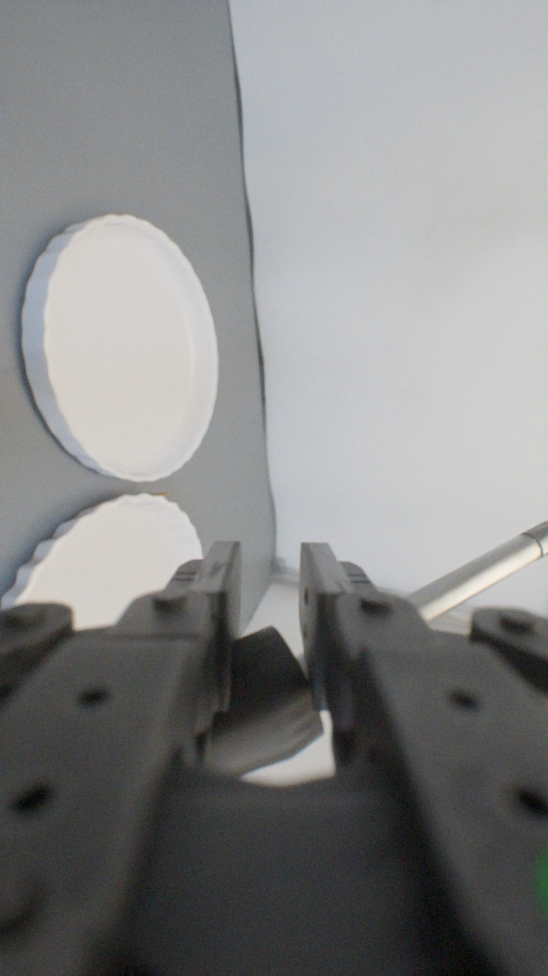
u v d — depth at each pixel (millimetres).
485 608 62
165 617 57
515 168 543
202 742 60
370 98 566
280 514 973
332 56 565
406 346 697
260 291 741
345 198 635
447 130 547
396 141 573
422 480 778
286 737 77
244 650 84
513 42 491
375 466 800
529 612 57
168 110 493
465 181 570
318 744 666
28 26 336
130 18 426
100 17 395
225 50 578
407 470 779
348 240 658
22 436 379
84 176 402
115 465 476
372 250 647
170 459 550
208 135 568
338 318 715
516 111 514
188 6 500
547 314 599
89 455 405
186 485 628
